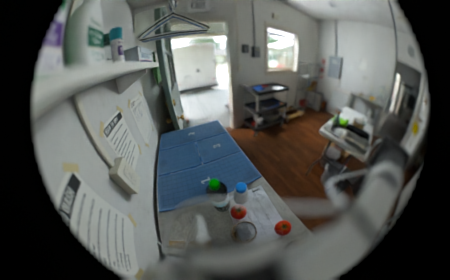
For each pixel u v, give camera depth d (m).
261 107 2.060
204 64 4.769
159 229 0.245
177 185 0.421
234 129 2.356
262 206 0.068
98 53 0.106
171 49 1.264
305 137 1.910
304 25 2.099
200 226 0.085
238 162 0.546
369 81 1.410
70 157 0.061
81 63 0.067
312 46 2.494
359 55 1.472
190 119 2.835
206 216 0.310
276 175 1.308
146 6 0.394
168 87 0.763
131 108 0.429
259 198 0.370
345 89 2.151
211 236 0.237
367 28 0.921
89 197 0.067
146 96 0.682
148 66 0.300
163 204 0.326
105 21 0.167
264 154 1.679
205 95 4.589
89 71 0.057
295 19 1.932
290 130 2.167
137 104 0.508
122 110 0.342
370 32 0.897
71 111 0.088
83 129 0.123
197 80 4.923
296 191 1.038
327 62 2.458
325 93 2.808
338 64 2.091
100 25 0.089
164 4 0.440
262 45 1.908
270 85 2.180
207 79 5.101
